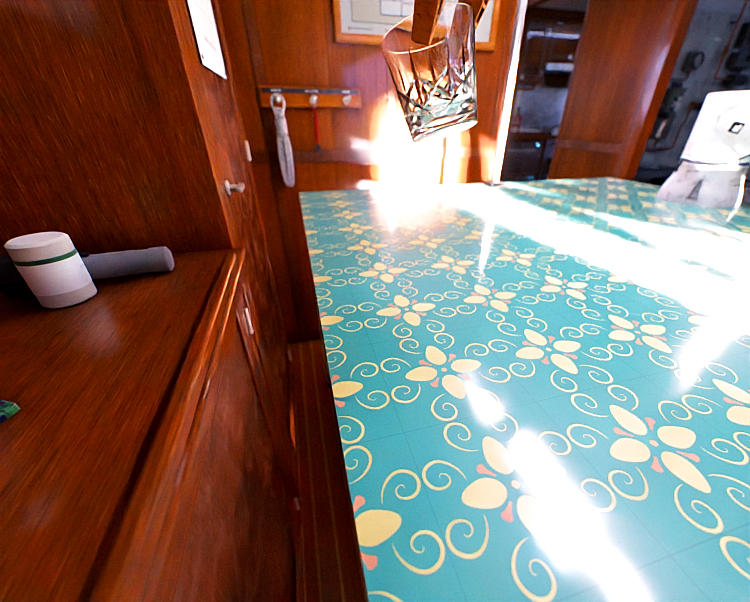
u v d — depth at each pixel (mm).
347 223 790
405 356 355
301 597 701
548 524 209
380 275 534
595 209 917
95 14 372
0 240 449
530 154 3787
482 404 296
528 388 314
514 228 759
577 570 188
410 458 249
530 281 517
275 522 583
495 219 825
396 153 1451
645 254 619
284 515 686
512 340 381
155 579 155
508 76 1065
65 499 185
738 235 721
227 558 323
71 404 245
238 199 695
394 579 184
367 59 1257
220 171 527
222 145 608
